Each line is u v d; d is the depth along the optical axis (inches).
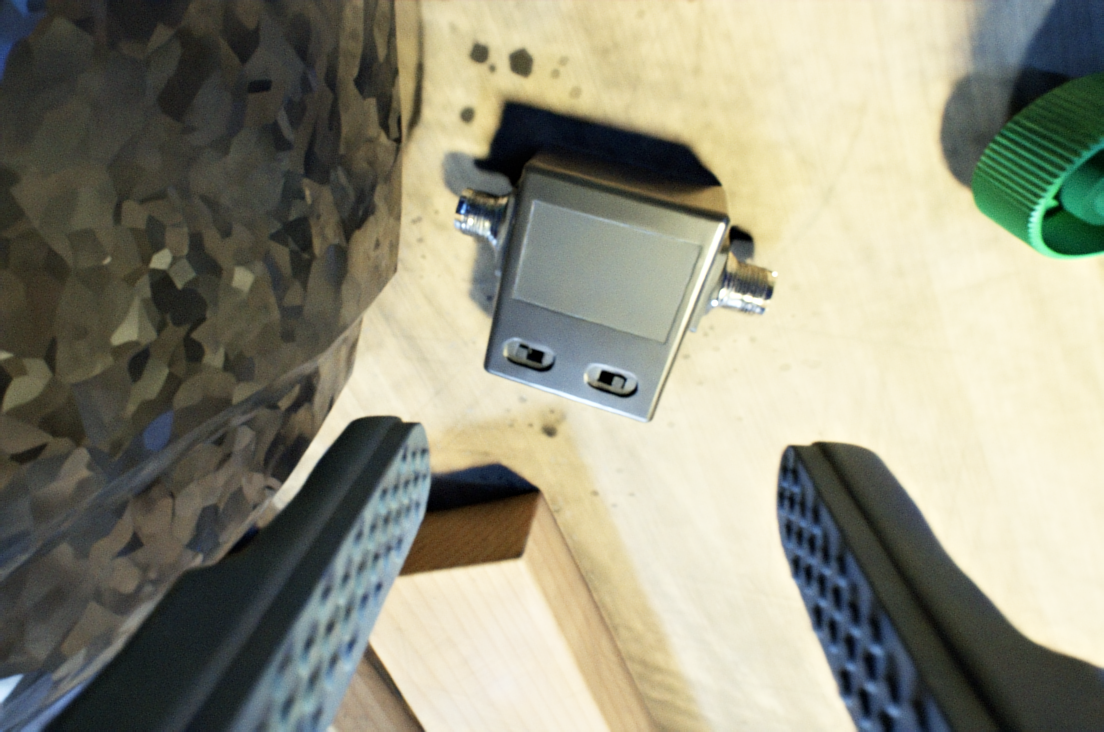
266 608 2.39
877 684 2.37
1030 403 8.23
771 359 8.78
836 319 8.33
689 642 11.46
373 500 3.06
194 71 4.51
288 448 7.67
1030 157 6.16
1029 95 6.88
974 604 2.38
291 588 2.49
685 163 7.92
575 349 8.06
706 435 9.55
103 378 4.50
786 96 7.36
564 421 10.07
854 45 7.01
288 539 2.72
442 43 8.01
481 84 8.11
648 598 11.26
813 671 11.03
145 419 4.92
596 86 7.79
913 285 7.93
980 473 8.78
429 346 10.07
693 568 10.72
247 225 5.50
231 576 2.52
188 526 6.42
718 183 7.93
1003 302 7.79
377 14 6.67
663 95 7.65
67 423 4.33
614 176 7.36
